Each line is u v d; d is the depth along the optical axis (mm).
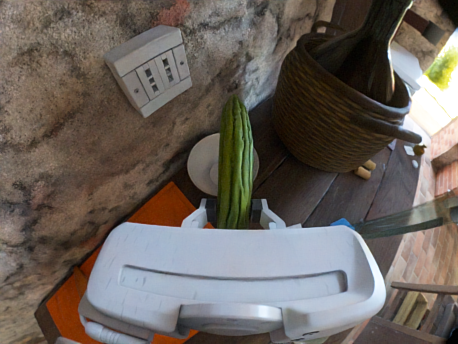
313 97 224
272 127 453
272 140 436
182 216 370
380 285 60
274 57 380
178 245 108
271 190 384
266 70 404
